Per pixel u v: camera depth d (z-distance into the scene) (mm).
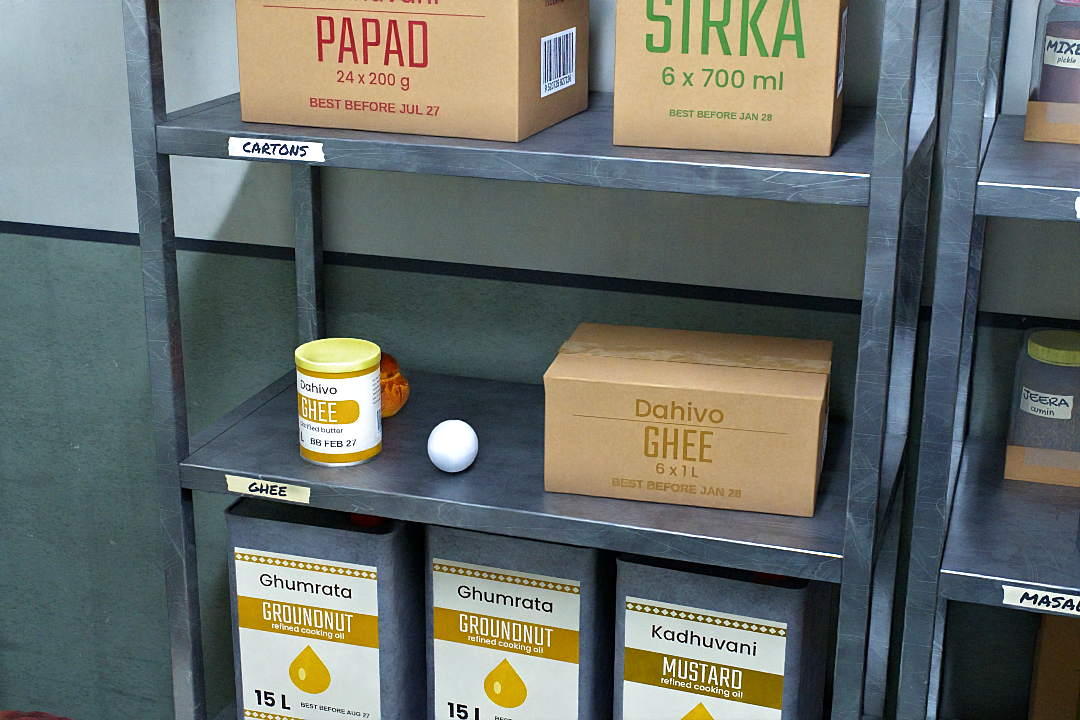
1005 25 1918
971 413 2107
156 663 2679
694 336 2017
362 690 2076
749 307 2160
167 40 2319
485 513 1877
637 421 1859
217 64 2305
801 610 1872
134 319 2484
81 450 2594
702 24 1684
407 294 2319
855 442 1703
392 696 2075
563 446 1891
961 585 1716
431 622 2071
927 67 1958
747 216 2124
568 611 1996
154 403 1978
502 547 2001
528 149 1732
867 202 1624
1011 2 1939
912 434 2141
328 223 2326
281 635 2087
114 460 2578
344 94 1822
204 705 2131
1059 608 1689
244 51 1850
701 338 2009
